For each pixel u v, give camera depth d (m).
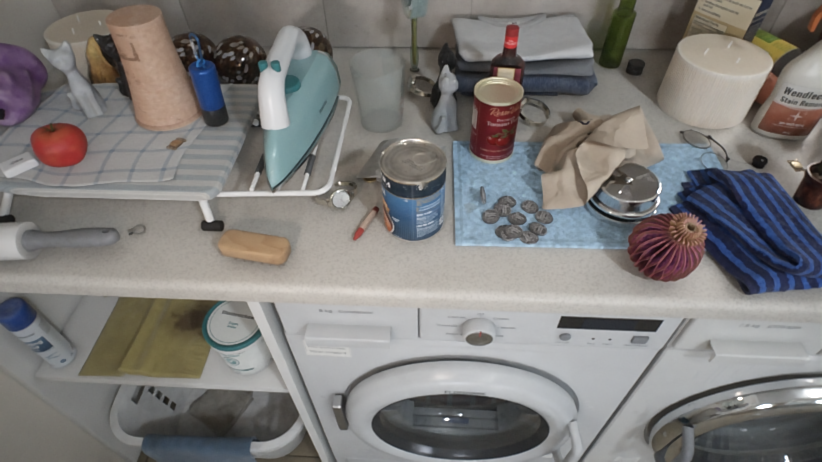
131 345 0.998
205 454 1.124
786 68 0.755
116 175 0.667
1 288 0.673
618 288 0.622
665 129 0.844
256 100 0.788
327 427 1.088
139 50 0.656
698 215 0.686
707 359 0.771
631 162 0.709
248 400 1.432
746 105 0.817
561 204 0.693
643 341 0.727
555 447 0.963
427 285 0.632
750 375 0.800
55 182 0.659
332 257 0.667
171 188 0.648
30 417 1.007
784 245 0.608
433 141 0.836
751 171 0.744
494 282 0.633
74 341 1.041
